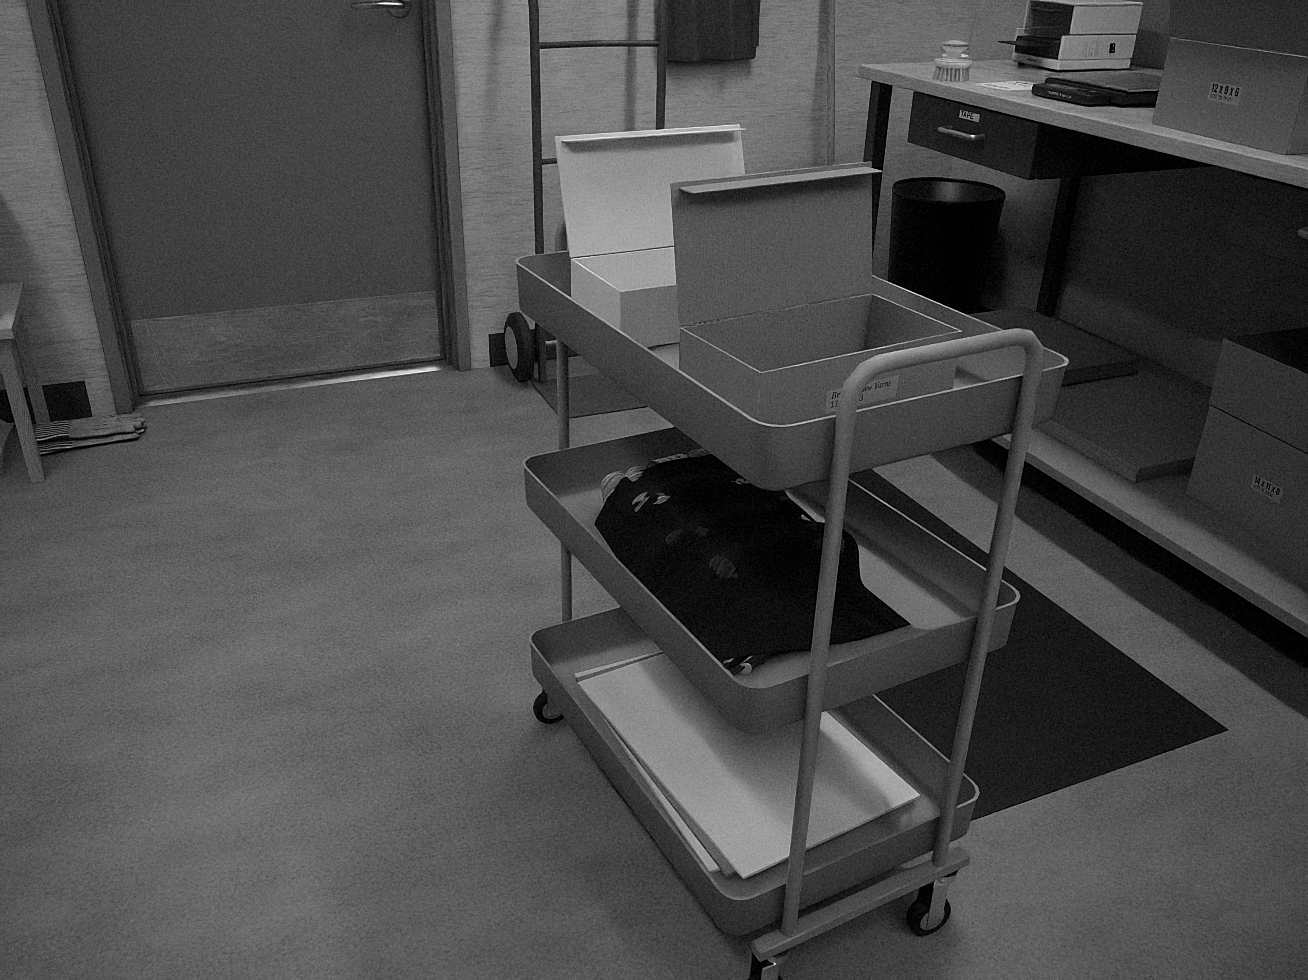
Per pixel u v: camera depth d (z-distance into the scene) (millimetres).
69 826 1668
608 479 1623
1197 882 1621
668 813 1530
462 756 1824
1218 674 2071
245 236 3000
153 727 1870
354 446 2850
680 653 1288
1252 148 1877
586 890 1582
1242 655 2126
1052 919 1555
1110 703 1972
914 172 3649
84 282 2828
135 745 1830
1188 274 2896
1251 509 2173
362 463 2765
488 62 2976
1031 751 1853
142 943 1485
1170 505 2277
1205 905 1584
